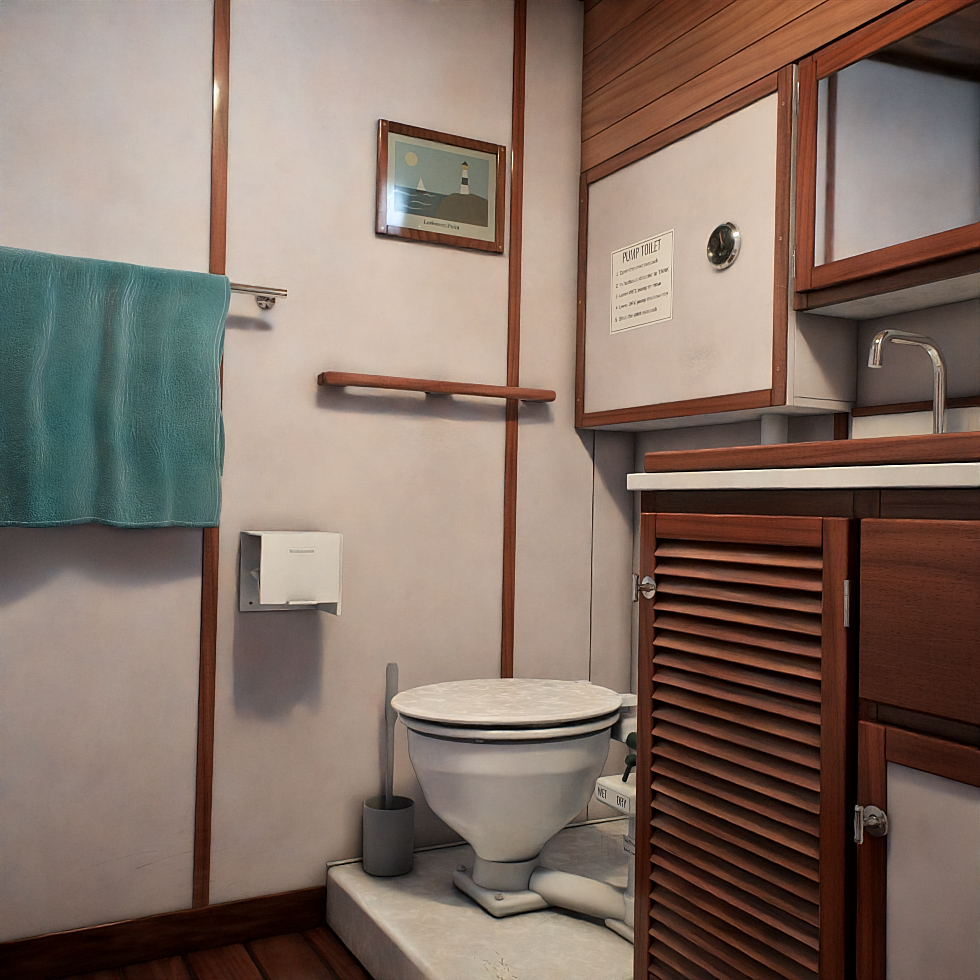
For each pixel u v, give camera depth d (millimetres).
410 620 1981
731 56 1755
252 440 1832
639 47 1995
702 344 1802
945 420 1468
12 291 1569
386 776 1888
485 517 2062
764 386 1660
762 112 1683
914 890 1016
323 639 1895
